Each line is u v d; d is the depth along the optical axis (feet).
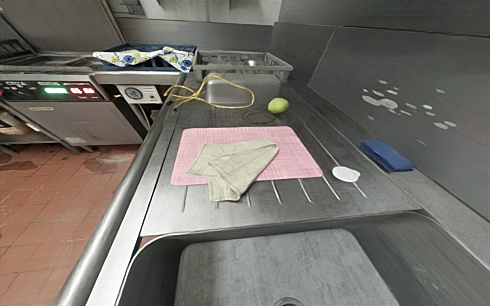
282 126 1.619
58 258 2.699
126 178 0.969
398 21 1.343
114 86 3.326
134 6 3.345
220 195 0.948
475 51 0.894
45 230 3.027
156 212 0.858
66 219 3.207
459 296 0.813
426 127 1.133
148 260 0.803
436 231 0.883
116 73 2.659
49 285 2.431
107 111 3.410
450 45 0.987
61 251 2.778
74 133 3.879
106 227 0.746
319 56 2.229
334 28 1.915
